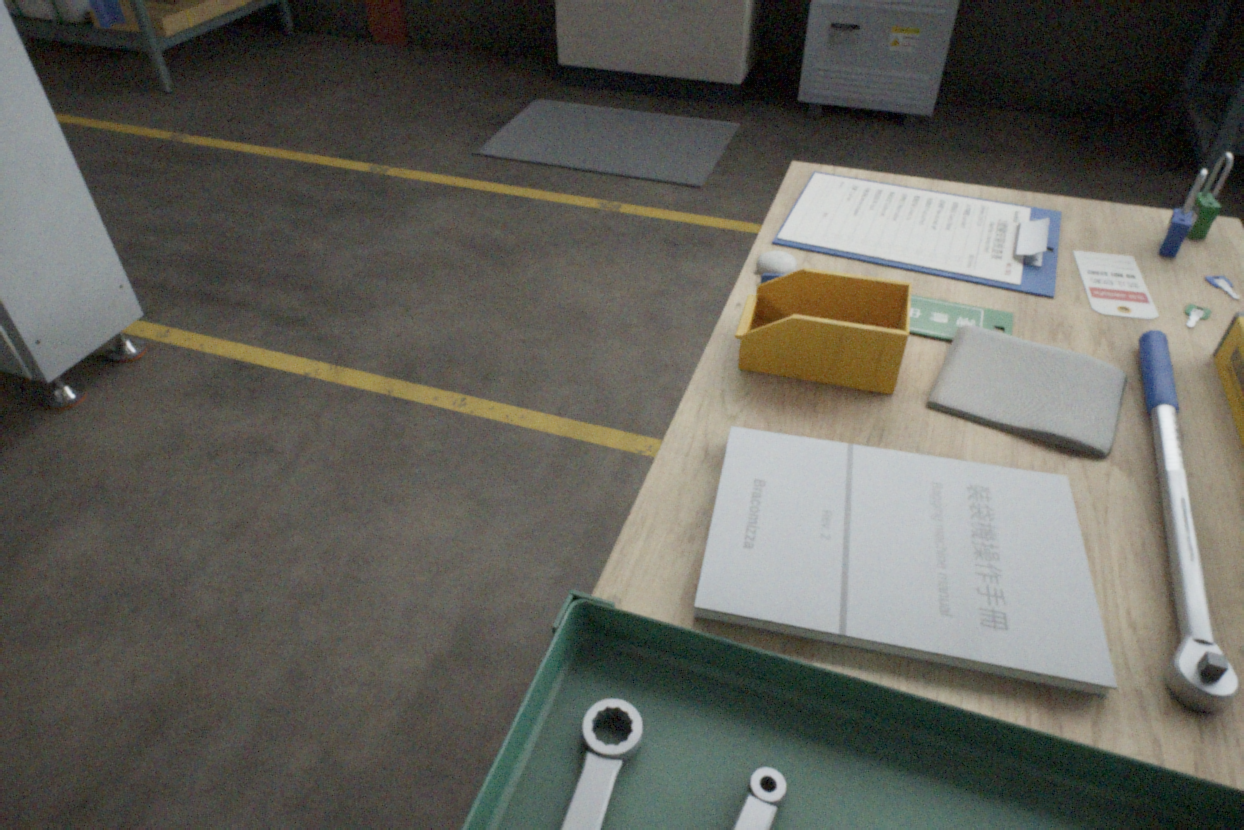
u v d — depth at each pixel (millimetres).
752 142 3270
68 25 3797
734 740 548
